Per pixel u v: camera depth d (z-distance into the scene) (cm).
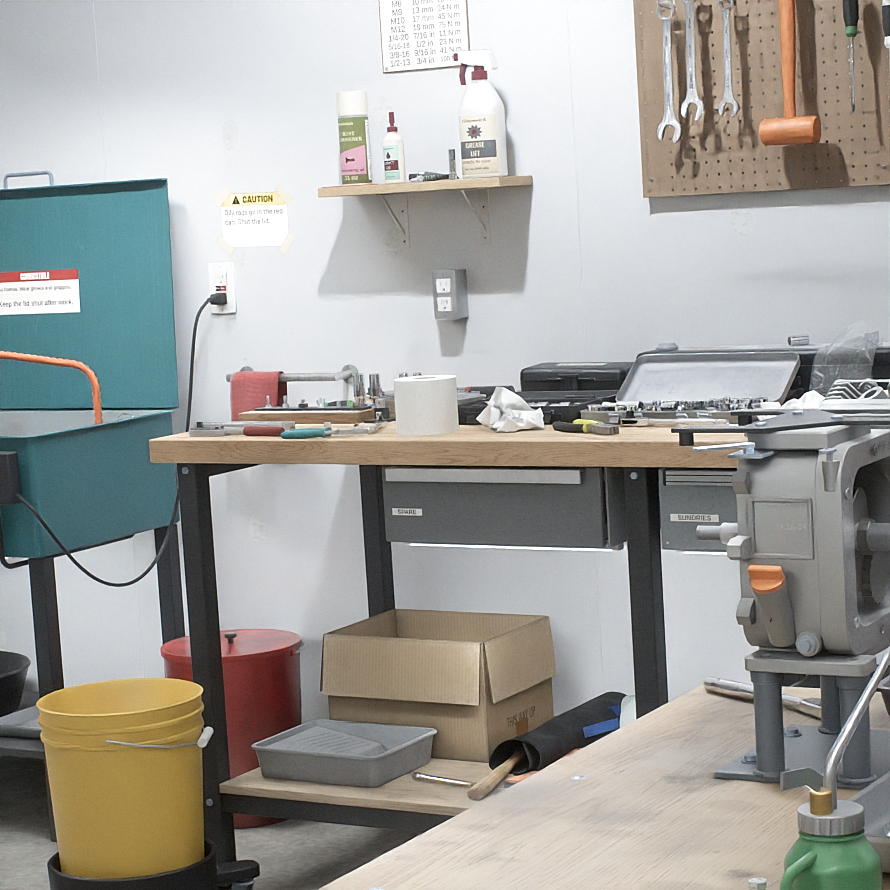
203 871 419.1
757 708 201.2
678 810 194.3
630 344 469.8
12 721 512.7
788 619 197.9
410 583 503.7
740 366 428.2
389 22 488.4
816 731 216.3
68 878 414.1
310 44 499.5
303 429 424.8
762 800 195.7
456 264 488.0
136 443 509.6
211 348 522.8
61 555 500.5
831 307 447.1
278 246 510.2
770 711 200.7
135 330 525.5
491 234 482.9
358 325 502.2
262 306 514.3
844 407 215.3
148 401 525.4
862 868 156.5
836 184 440.9
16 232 540.7
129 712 408.3
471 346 488.6
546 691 467.9
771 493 198.4
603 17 463.9
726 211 455.7
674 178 457.7
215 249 518.8
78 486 492.1
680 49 453.6
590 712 458.1
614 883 175.0
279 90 505.0
